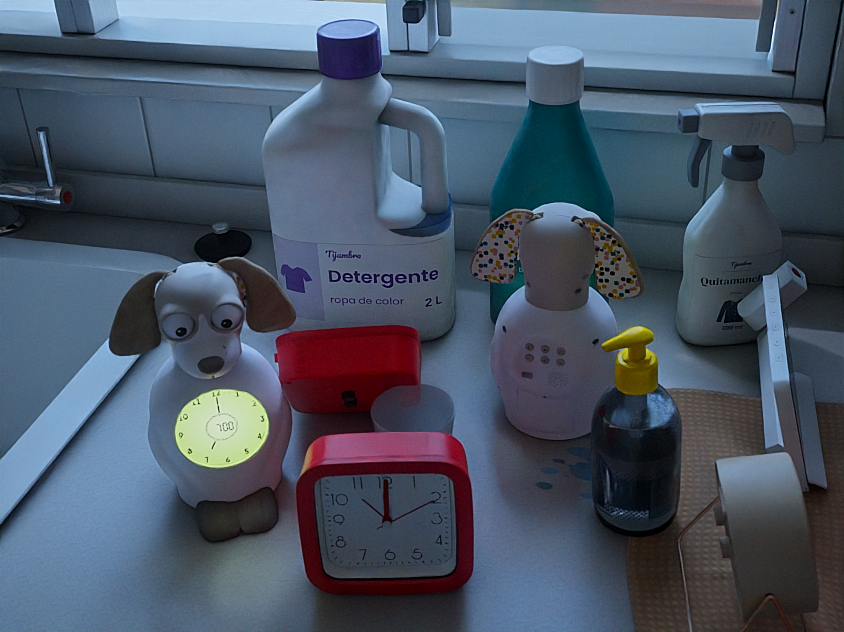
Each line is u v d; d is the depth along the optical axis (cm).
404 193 99.2
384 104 91.5
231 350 76.3
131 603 76.5
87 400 94.2
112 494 86.1
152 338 78.8
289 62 115.1
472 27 124.9
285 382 84.2
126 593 77.3
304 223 95.8
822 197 104.5
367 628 73.8
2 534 82.8
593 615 74.1
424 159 95.0
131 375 99.4
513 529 81.2
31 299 117.9
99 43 119.7
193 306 75.0
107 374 97.3
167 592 77.2
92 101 119.9
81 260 114.7
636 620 73.5
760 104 89.6
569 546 79.5
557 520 81.8
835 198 104.3
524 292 86.6
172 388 78.9
